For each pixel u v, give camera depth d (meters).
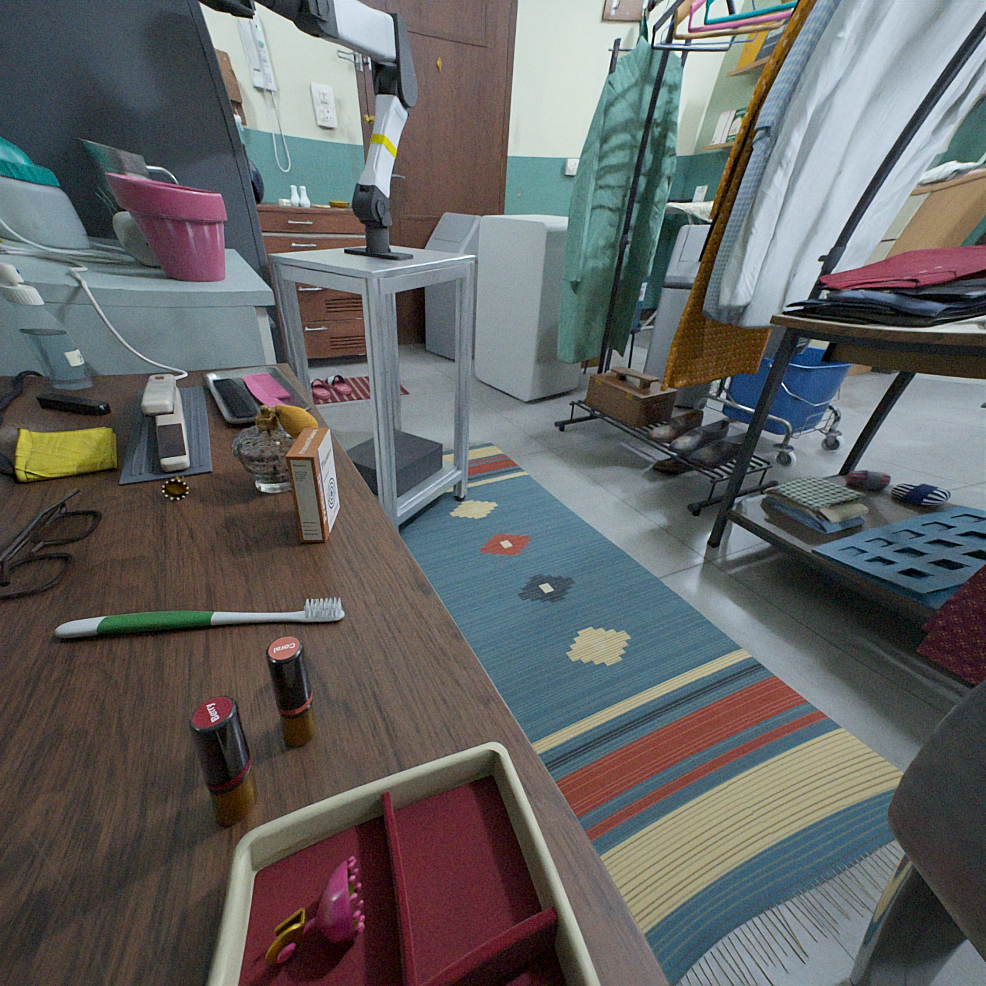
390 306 1.743
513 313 2.745
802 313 1.353
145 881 0.269
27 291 0.732
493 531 1.780
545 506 1.932
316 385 2.936
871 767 1.140
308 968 0.237
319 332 3.168
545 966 0.237
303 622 0.398
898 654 1.399
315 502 0.464
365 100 3.068
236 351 0.932
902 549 1.499
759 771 1.097
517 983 0.234
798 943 0.914
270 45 2.843
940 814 0.681
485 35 3.214
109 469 0.596
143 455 0.618
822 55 1.360
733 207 1.565
